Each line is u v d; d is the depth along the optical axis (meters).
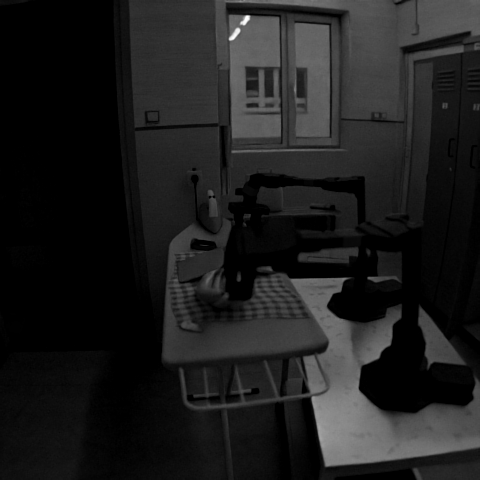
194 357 0.760
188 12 1.599
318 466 1.058
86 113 3.087
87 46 2.897
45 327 2.416
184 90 1.723
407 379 0.767
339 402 0.807
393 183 3.686
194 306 0.962
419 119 3.223
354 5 3.053
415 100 3.238
